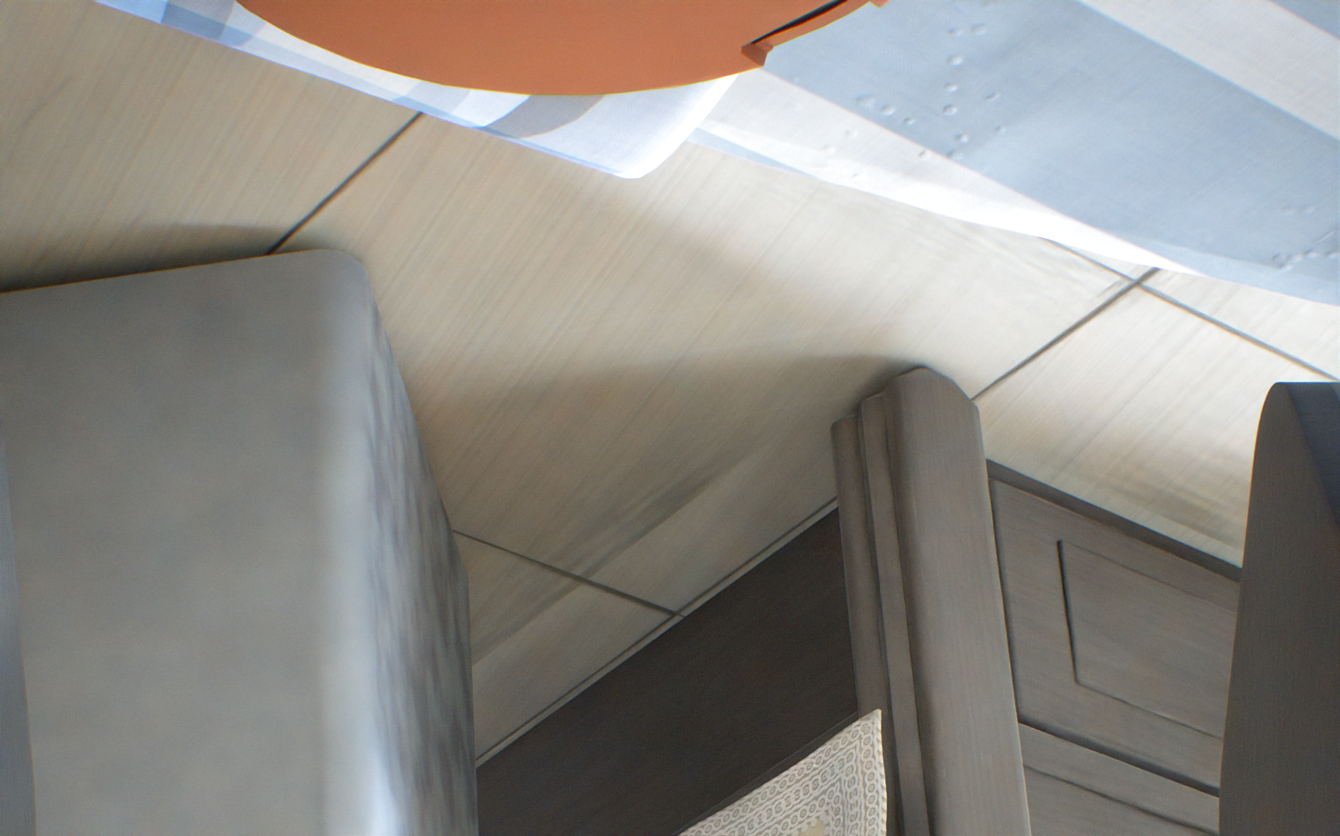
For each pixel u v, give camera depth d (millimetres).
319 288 1966
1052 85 539
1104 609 2188
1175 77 539
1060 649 2150
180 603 1883
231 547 1895
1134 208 565
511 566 2285
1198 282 2081
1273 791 129
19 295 1989
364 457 1932
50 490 1927
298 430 1924
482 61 348
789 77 534
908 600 2049
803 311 2083
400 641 1971
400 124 1921
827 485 2233
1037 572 2167
